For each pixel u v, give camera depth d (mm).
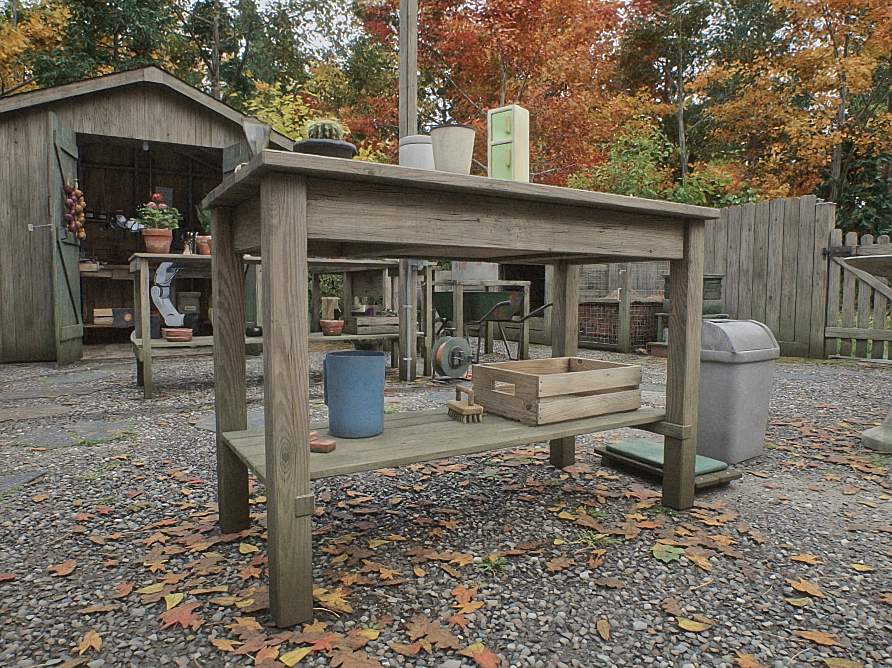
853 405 3120
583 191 1284
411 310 3918
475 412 1513
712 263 6186
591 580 1210
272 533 1027
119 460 2049
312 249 1510
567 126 14924
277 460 998
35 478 1828
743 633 1012
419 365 4777
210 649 961
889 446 2155
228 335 1394
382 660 941
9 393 3326
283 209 975
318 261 3663
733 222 5962
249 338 3682
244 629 1011
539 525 1506
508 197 1238
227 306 1388
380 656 953
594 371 1560
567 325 1962
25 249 4732
